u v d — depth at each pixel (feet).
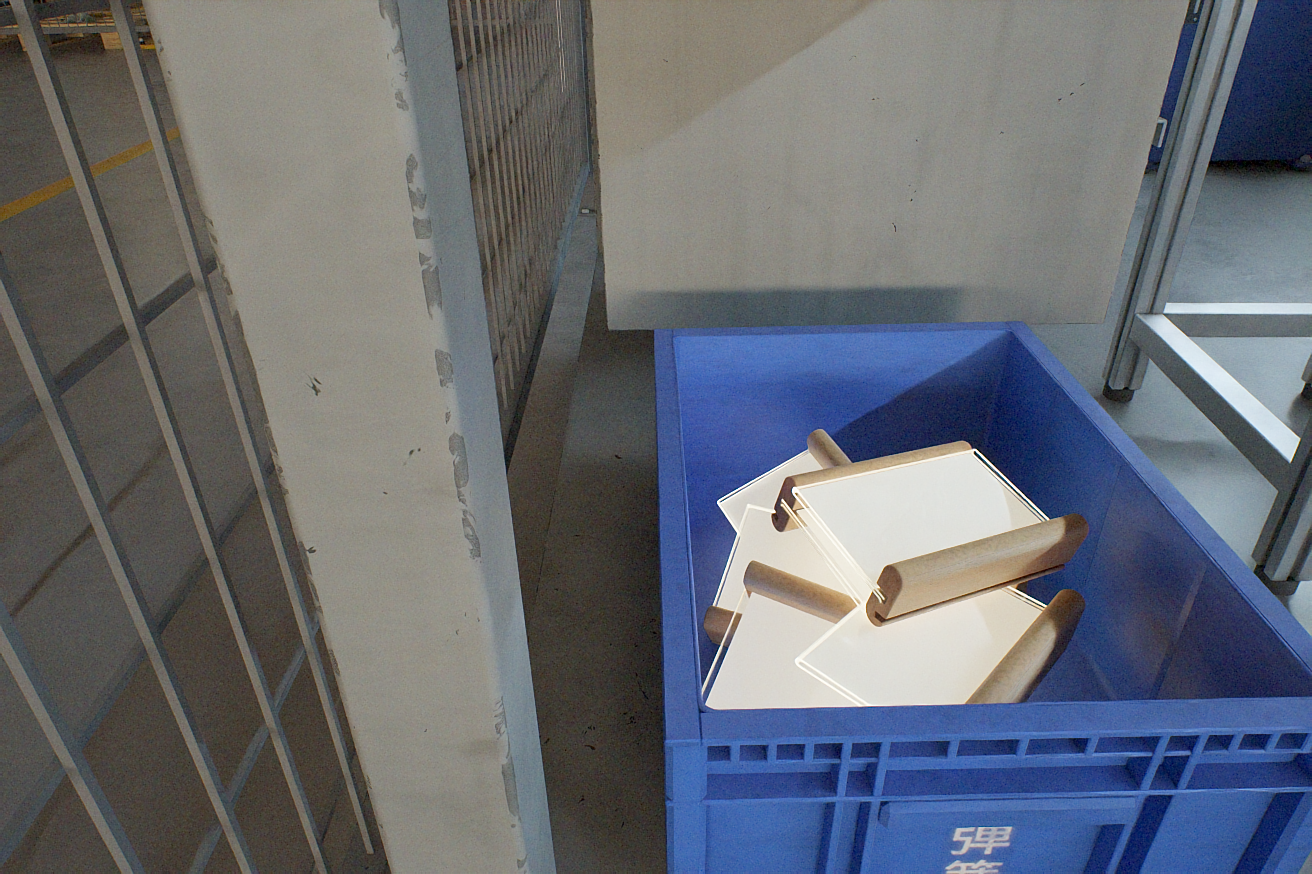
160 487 3.666
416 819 0.970
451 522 0.760
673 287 2.661
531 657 1.990
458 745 0.907
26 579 3.171
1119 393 4.119
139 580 3.155
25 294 5.579
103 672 2.774
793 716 1.213
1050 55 2.321
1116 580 1.785
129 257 6.150
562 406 4.200
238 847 1.217
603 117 2.409
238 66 0.572
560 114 5.122
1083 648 1.917
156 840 2.266
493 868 1.015
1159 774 1.272
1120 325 4.029
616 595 2.164
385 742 0.905
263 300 0.655
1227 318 3.903
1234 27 3.316
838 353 2.318
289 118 0.588
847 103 2.386
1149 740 1.223
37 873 2.194
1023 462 2.222
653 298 2.680
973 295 2.669
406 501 0.749
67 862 2.218
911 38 2.302
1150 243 3.767
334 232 0.628
